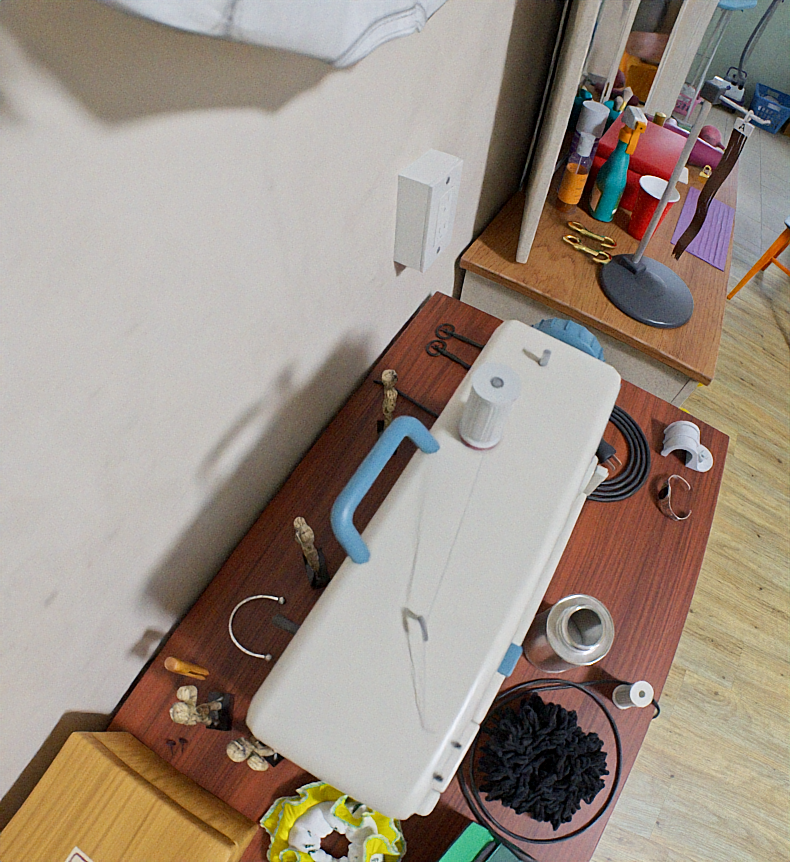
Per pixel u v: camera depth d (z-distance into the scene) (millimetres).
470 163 658
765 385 1728
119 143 206
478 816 410
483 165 710
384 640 261
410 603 273
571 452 329
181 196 264
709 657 1199
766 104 3083
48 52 152
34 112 160
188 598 514
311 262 433
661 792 1013
